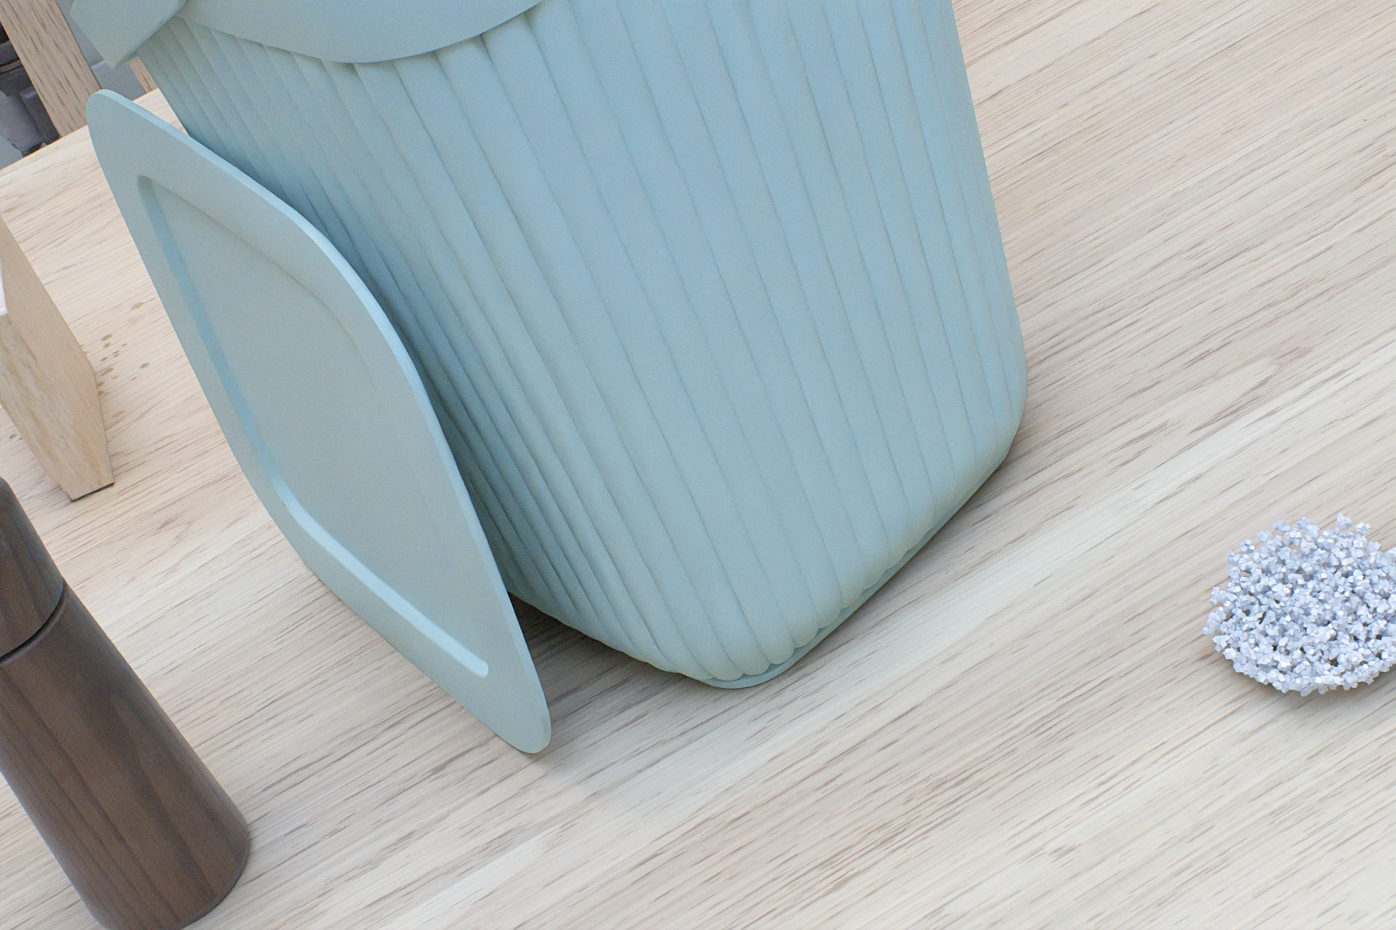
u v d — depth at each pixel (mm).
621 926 740
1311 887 673
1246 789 705
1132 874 695
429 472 715
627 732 800
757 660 779
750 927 724
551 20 622
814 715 780
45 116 1684
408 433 710
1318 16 976
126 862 775
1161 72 981
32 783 755
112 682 755
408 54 616
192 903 791
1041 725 747
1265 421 815
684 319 690
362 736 838
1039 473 830
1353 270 857
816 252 715
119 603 936
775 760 770
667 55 650
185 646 904
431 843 790
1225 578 768
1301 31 972
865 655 792
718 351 704
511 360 693
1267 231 887
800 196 702
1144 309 876
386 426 742
